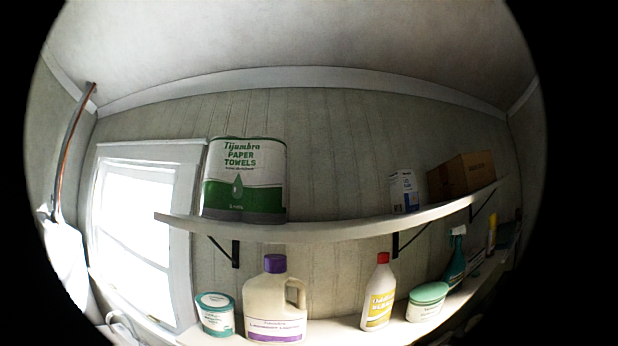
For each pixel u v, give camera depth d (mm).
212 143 423
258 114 647
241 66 671
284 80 698
